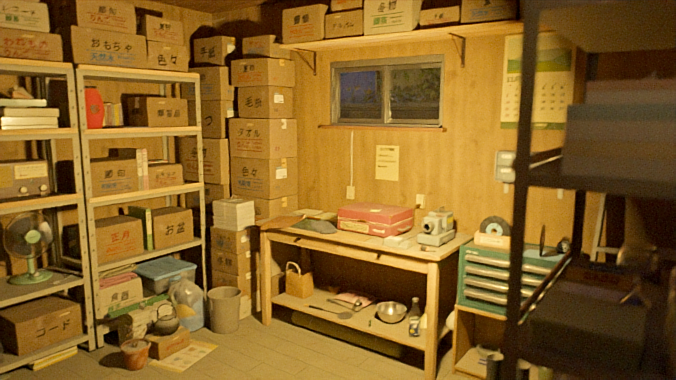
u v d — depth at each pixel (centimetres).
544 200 273.1
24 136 264.9
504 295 260.0
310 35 321.2
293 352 308.1
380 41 304.8
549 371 263.5
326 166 362.6
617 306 122.5
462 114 295.2
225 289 349.7
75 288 341.6
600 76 249.1
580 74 254.5
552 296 129.1
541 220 275.4
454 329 278.5
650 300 144.9
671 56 230.6
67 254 334.8
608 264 169.3
